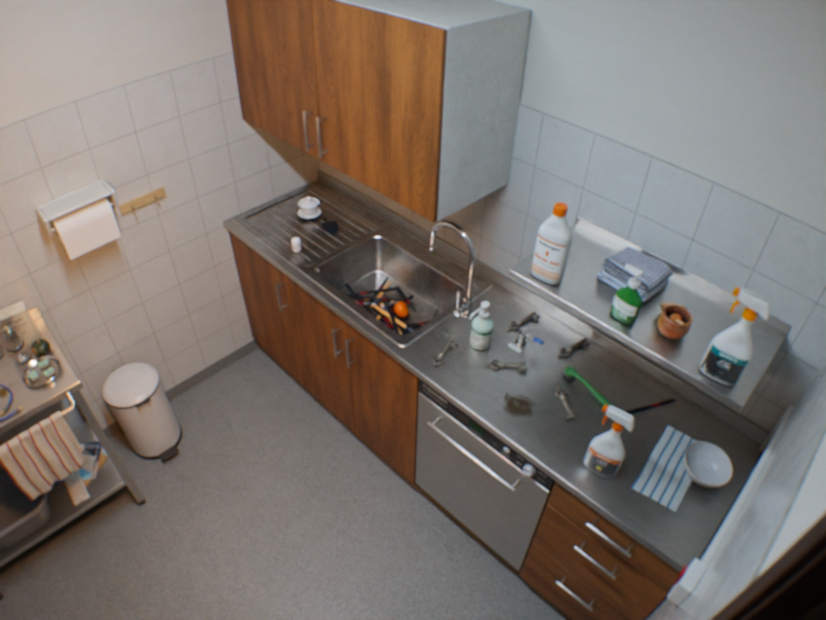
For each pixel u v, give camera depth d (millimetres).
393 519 2516
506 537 2145
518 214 2115
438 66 1520
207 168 2464
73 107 1898
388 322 2412
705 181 1536
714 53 1353
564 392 1927
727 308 1629
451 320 2190
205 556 2336
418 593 2263
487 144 1854
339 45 1766
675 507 1599
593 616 1963
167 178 2341
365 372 2336
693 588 1166
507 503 2013
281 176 2797
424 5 1650
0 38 1593
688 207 1612
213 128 2385
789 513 763
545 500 1828
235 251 2768
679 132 1529
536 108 1839
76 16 1745
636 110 1592
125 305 2486
